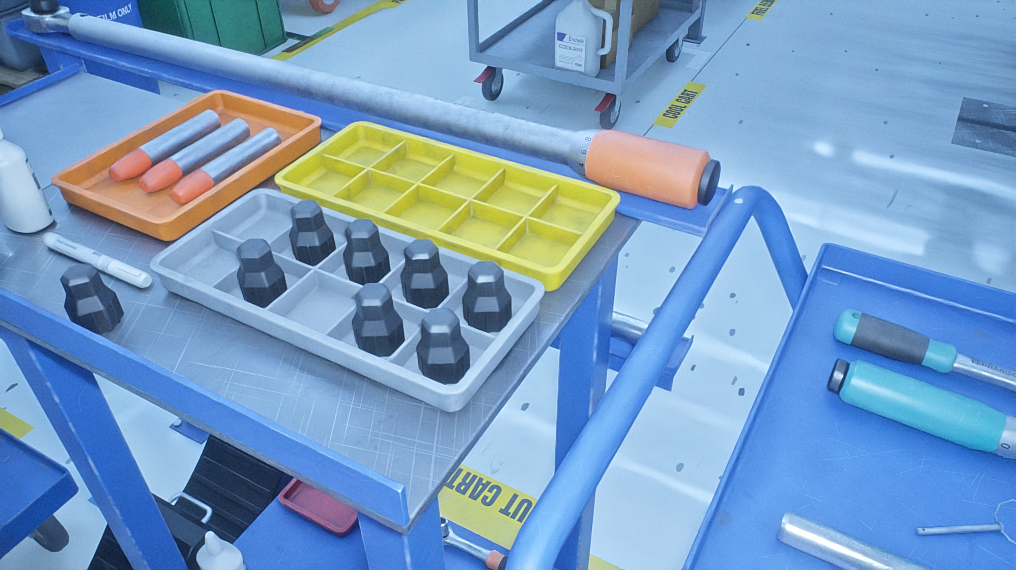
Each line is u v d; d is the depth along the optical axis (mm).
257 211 817
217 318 704
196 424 618
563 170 883
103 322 685
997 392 689
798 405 681
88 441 932
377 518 549
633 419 556
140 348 676
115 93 1060
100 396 927
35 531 1499
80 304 671
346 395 630
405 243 743
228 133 914
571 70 2719
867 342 716
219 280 708
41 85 1074
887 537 581
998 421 621
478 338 655
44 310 655
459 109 901
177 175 864
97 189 865
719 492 578
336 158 871
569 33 2643
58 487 1401
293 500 1378
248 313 678
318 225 735
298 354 667
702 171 787
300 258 746
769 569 562
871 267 801
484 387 635
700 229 780
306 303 711
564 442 1090
